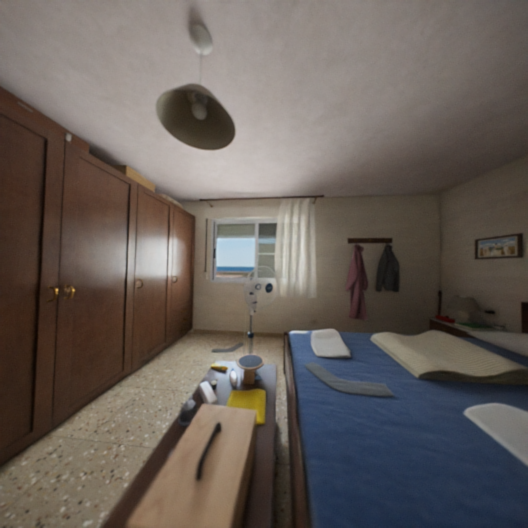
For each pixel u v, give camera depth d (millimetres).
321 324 2271
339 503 403
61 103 999
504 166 1543
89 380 1122
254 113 1052
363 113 1045
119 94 943
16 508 668
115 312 1293
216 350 1918
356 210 2266
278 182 1912
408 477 457
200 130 800
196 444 486
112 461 831
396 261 2065
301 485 447
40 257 885
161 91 924
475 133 1192
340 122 1112
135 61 789
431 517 384
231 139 782
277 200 2374
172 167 1639
